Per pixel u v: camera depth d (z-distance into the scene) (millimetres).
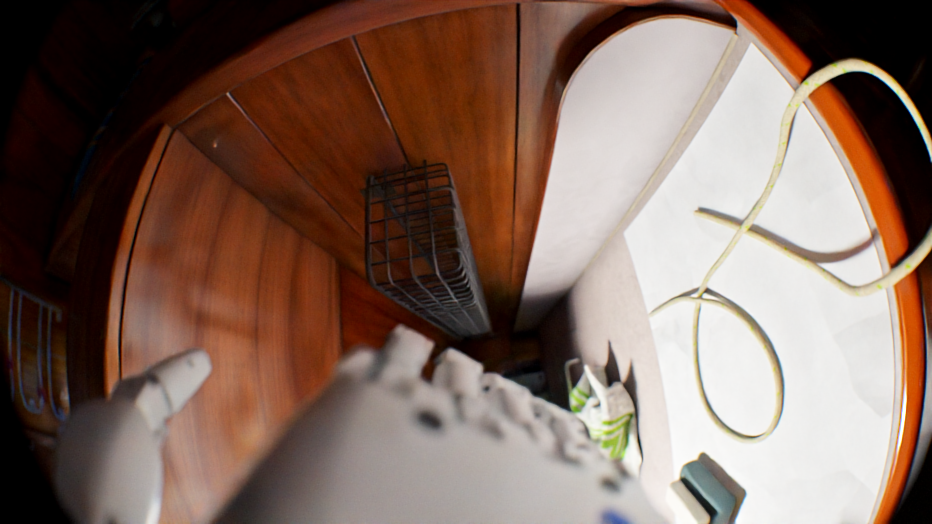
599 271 501
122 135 131
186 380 55
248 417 162
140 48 356
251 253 213
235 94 130
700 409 228
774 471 109
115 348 70
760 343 148
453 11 124
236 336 177
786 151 110
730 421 178
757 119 126
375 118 185
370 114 181
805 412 96
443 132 211
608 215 357
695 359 236
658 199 280
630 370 410
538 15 131
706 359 223
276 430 188
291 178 218
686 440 247
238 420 151
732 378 183
